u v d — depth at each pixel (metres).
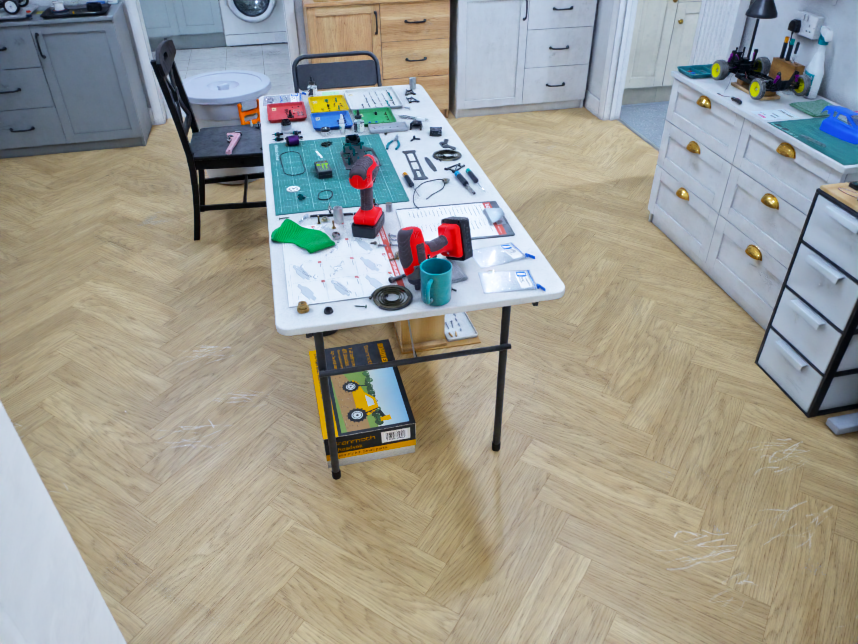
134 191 3.943
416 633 1.763
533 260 1.848
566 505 2.093
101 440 2.331
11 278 3.183
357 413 2.230
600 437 2.326
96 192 3.937
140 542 1.995
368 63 3.399
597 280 3.130
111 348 2.746
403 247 1.666
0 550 0.421
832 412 2.407
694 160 3.095
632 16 4.442
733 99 2.776
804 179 2.449
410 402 2.475
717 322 2.859
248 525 2.042
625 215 3.652
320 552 1.964
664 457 2.249
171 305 2.991
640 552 1.955
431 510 2.082
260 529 2.030
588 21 4.671
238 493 2.141
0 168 4.234
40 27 3.962
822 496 2.112
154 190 3.951
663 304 2.969
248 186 3.984
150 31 6.286
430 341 2.734
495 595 1.849
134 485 2.169
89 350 2.736
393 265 1.827
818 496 2.112
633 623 1.780
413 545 1.981
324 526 2.037
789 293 2.399
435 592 1.858
